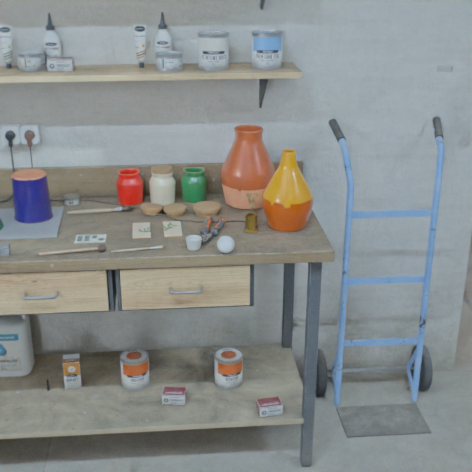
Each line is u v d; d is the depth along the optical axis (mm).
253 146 2673
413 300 3216
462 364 3420
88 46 2700
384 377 3321
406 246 3114
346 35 2760
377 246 3103
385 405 3117
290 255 2379
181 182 2788
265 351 3111
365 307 3209
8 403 2769
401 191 3017
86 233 2525
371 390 3227
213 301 2433
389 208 3041
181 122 2835
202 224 2602
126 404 2763
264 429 2975
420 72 2836
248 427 2987
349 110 2870
